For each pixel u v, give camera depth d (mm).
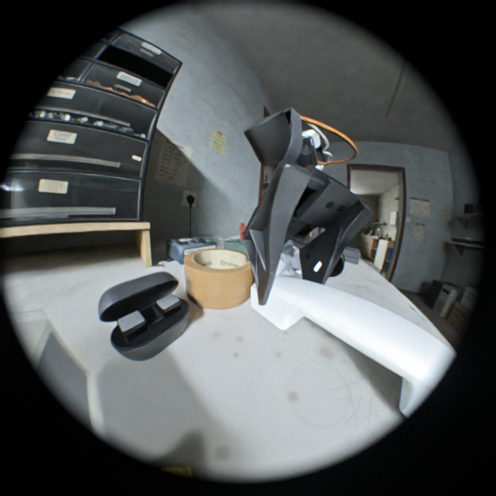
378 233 2915
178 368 50
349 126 1047
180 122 388
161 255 262
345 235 90
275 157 123
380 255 2081
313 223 112
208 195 615
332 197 82
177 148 419
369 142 1126
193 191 538
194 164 508
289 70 568
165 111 319
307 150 151
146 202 378
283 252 251
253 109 771
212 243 279
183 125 404
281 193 70
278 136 103
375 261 2288
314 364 55
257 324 101
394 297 110
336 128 1194
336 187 74
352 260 307
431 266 628
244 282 124
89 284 94
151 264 192
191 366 54
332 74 453
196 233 596
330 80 529
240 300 125
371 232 3211
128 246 291
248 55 463
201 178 558
